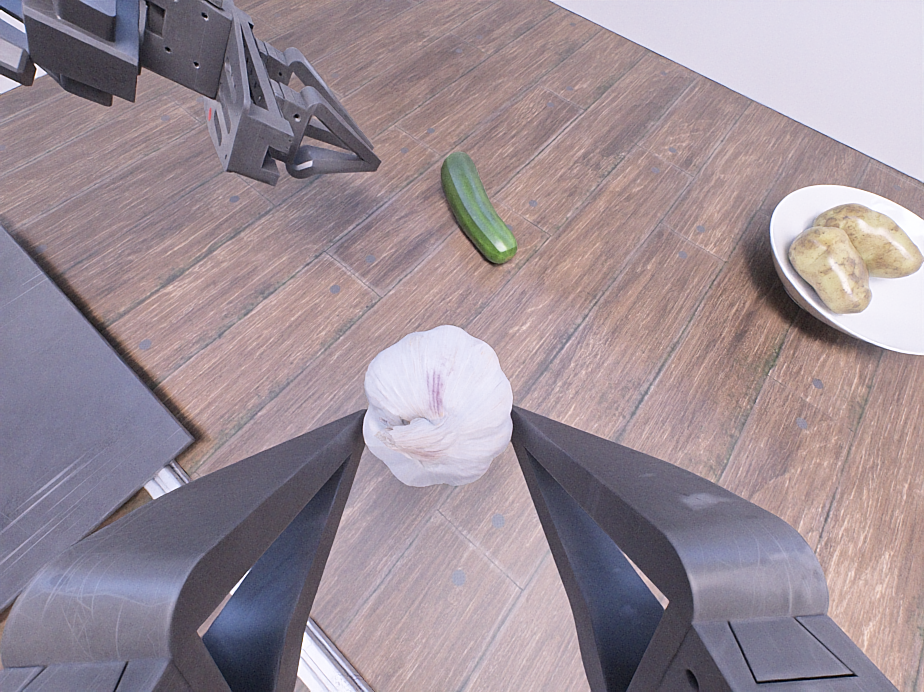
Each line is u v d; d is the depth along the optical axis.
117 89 0.165
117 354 0.307
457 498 0.297
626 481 0.061
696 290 0.393
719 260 0.411
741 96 0.537
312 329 0.351
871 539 0.301
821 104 0.492
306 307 0.360
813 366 0.363
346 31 0.551
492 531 0.289
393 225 0.407
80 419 0.282
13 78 0.150
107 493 0.262
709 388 0.348
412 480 0.094
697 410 0.338
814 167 0.483
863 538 0.301
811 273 0.365
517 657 0.257
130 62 0.155
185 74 0.182
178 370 0.328
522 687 0.251
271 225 0.398
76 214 0.390
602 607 0.070
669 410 0.337
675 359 0.358
